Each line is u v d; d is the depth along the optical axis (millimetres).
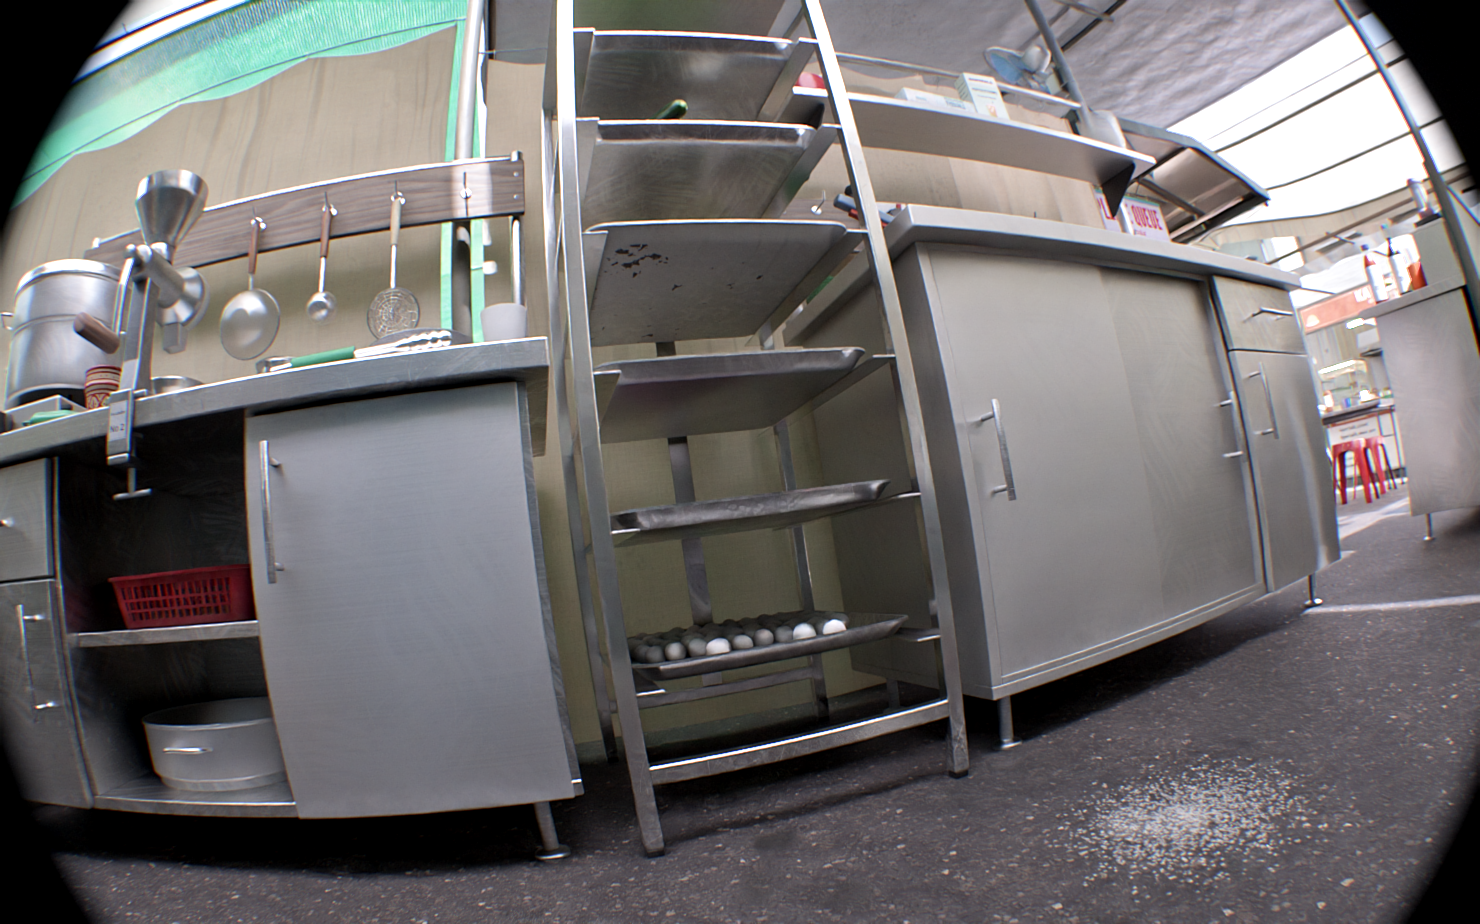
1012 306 1096
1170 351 1225
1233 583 1206
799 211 1551
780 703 1537
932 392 1072
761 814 942
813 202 1565
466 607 788
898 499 993
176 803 643
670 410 1163
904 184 1810
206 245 1157
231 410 704
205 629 727
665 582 1505
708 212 1297
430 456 798
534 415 1046
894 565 1255
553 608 1427
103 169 1200
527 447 854
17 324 685
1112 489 1108
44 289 705
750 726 1515
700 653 1049
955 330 1055
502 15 2179
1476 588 884
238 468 988
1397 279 1553
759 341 1513
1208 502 1205
